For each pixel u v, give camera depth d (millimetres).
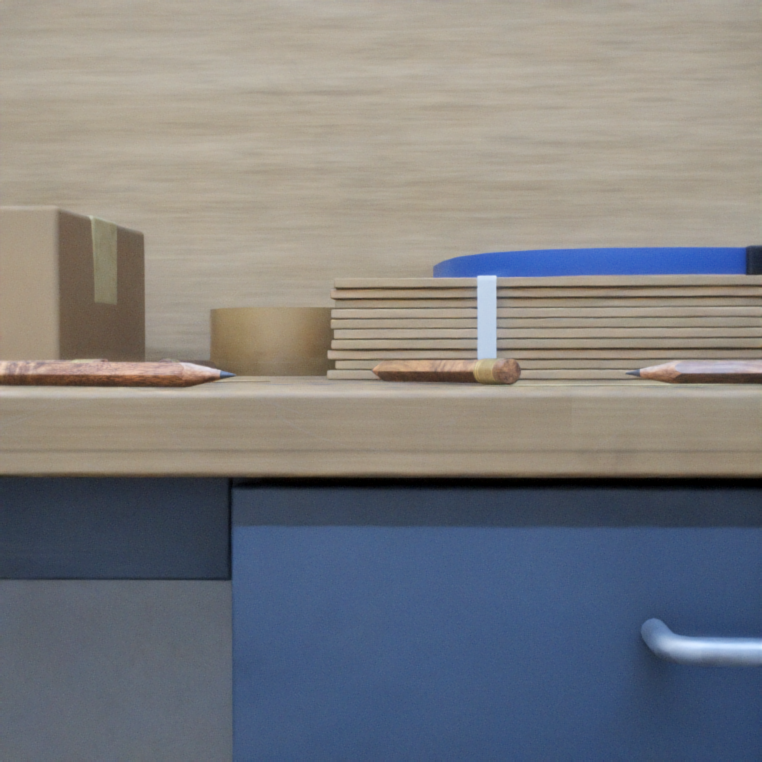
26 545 521
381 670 498
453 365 592
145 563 519
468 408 483
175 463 488
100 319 919
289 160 1093
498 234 1087
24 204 1103
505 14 1083
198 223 1097
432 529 496
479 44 1085
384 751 499
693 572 493
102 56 1098
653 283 716
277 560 499
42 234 844
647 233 1081
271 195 1094
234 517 500
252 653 500
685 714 494
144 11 1096
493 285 720
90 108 1099
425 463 484
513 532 495
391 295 729
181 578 519
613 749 495
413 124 1088
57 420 490
